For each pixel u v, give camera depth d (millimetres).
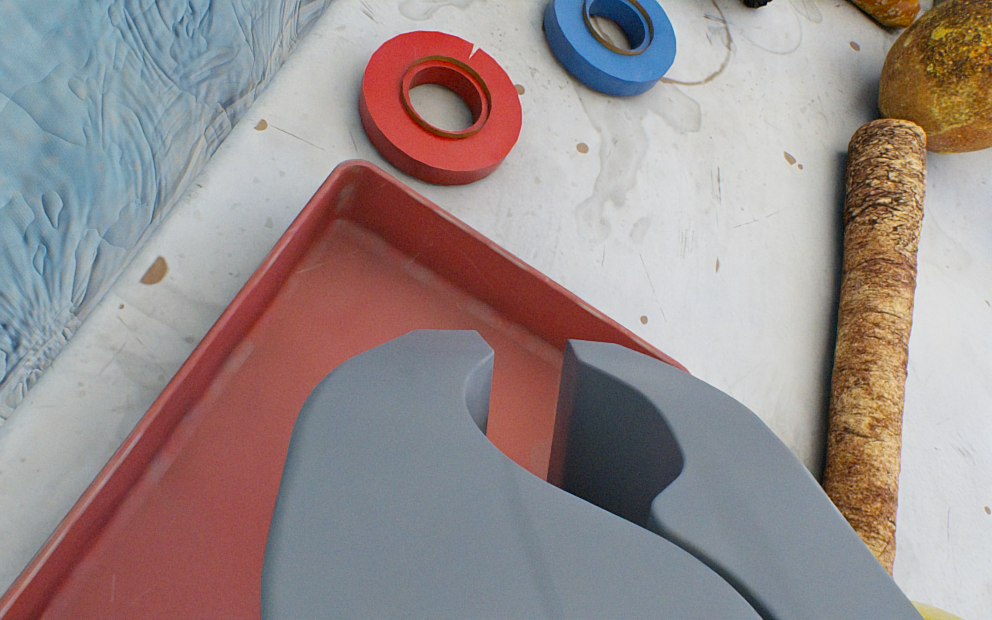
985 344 366
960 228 395
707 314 305
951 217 395
